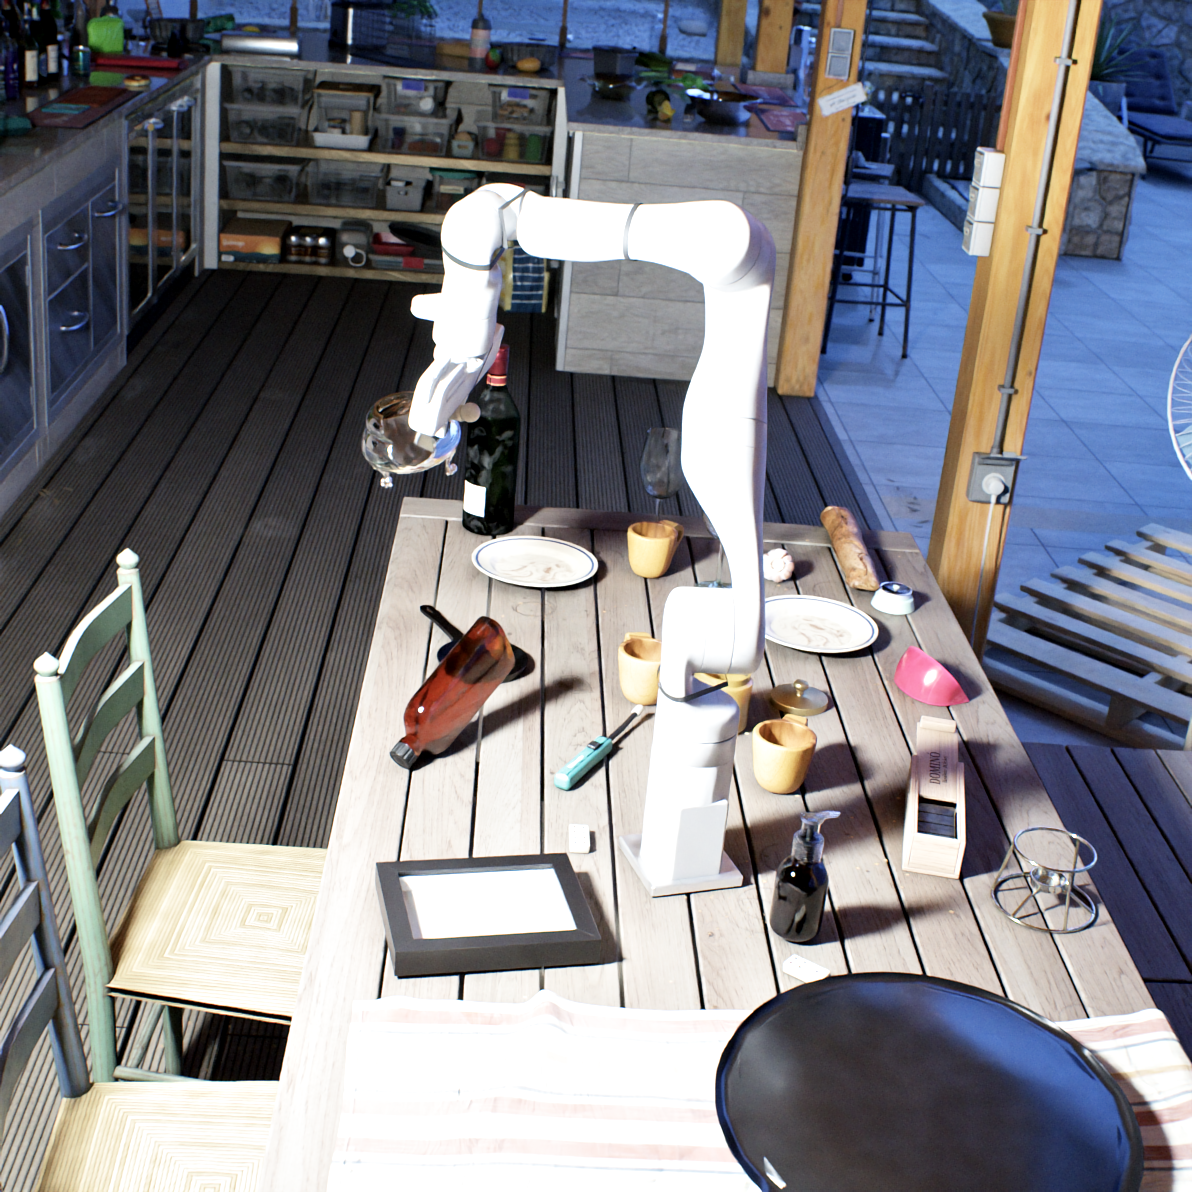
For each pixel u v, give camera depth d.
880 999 1.689
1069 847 2.076
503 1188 1.460
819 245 6.173
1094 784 2.862
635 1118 1.559
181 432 5.439
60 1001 1.896
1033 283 3.603
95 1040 2.185
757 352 1.862
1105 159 9.272
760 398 1.840
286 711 3.797
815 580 2.792
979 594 3.809
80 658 2.137
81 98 5.635
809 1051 1.612
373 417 2.212
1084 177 9.308
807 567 2.840
